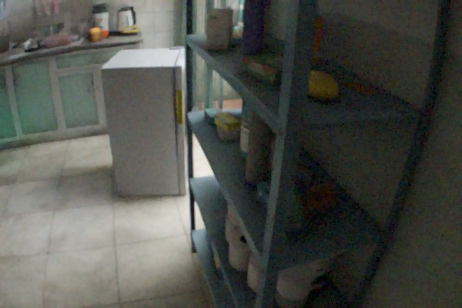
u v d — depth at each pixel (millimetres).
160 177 2076
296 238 751
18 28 2583
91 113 2745
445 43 515
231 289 999
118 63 1781
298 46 440
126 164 2013
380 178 797
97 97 2689
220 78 2578
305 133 1142
